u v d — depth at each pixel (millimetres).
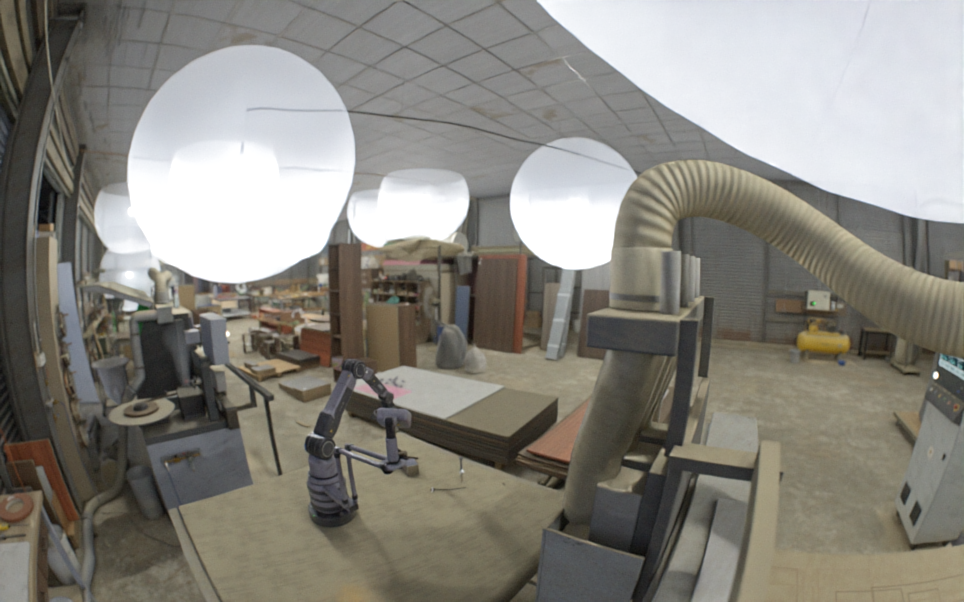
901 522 1269
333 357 5895
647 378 608
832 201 6430
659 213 639
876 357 5714
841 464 2440
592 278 7829
